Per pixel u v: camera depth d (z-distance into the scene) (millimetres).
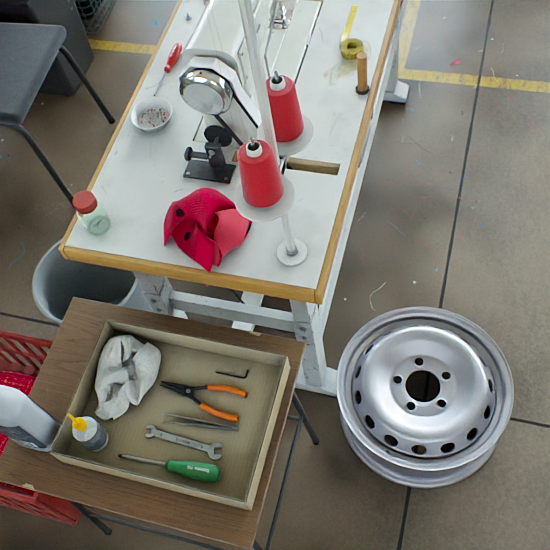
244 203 1084
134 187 1484
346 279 2164
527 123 2384
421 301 2093
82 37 2711
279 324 1711
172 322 1455
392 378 1812
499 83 2492
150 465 1300
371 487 1836
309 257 1340
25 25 2278
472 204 2246
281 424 1313
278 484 1871
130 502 1274
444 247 2178
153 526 1857
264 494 1251
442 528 1763
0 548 1879
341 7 1690
